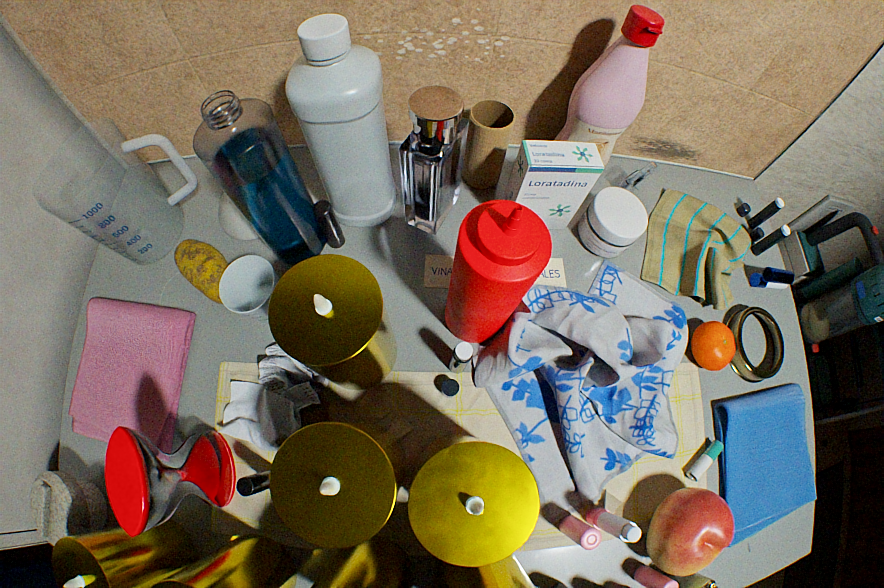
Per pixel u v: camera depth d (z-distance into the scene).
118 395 0.312
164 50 0.271
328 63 0.214
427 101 0.256
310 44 0.199
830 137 0.323
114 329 0.333
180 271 0.347
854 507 0.892
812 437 0.302
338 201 0.347
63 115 0.309
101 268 0.374
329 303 0.229
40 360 0.304
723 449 0.299
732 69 0.273
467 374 0.338
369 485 0.191
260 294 0.362
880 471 0.804
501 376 0.314
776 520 0.264
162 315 0.336
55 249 0.331
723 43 0.248
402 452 0.288
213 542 0.276
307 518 0.183
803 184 0.436
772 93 0.283
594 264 0.378
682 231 0.375
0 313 0.245
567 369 0.314
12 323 0.263
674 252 0.381
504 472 0.194
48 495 0.213
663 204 0.407
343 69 0.221
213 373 0.334
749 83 0.282
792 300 0.366
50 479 0.223
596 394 0.323
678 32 0.252
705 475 0.298
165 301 0.360
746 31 0.226
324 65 0.218
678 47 0.268
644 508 0.290
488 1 0.255
